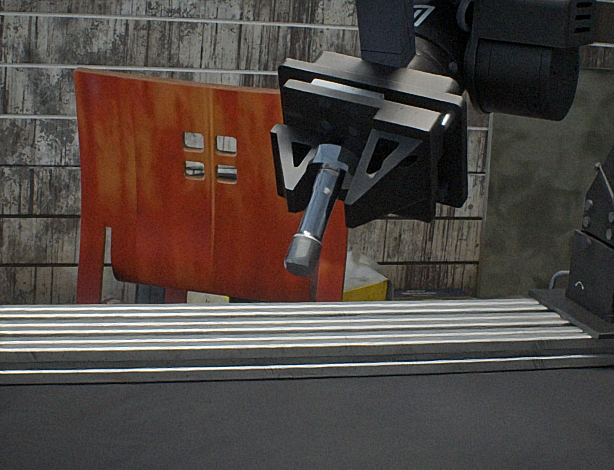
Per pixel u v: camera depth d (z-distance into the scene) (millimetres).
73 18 3829
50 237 3963
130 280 2859
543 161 4391
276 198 2700
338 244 2720
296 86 741
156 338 1138
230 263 2770
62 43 3837
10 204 3901
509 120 4329
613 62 4423
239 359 1147
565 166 4421
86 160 2747
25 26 3790
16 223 3920
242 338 1159
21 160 3880
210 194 2721
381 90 737
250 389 1130
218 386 1130
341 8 4080
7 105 3829
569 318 1285
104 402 1071
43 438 990
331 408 1104
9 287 3958
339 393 1139
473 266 4436
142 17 3893
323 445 1028
